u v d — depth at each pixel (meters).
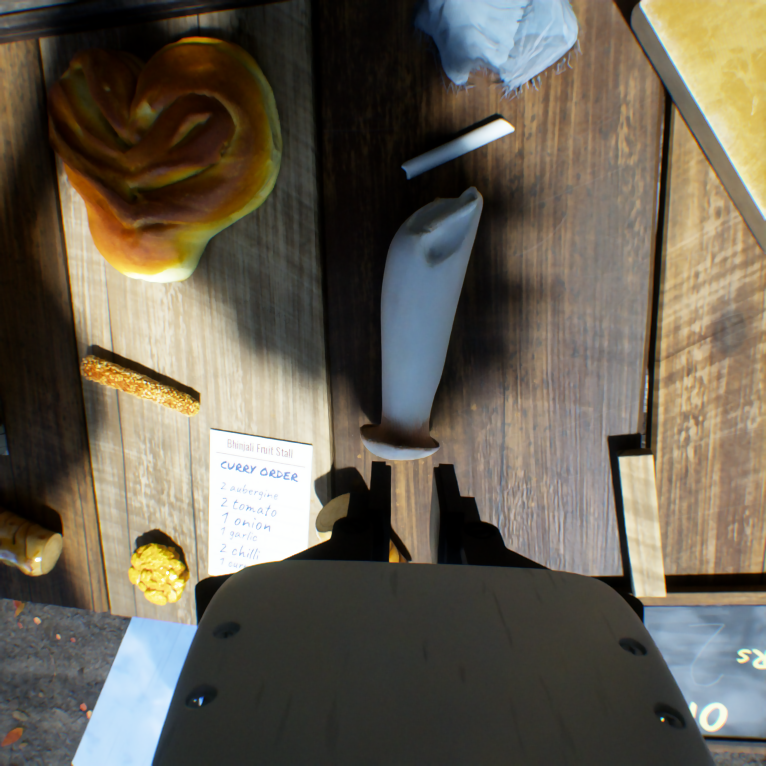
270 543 0.444
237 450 0.437
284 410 0.423
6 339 0.473
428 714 0.106
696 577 0.371
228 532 0.452
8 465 0.497
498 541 0.183
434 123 0.360
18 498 0.501
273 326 0.413
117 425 0.462
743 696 0.371
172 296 0.428
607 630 0.133
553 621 0.134
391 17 0.355
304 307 0.404
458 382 0.387
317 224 0.393
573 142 0.343
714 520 0.362
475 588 0.145
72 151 0.380
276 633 0.128
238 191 0.367
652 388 0.363
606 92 0.334
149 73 0.350
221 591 0.146
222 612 0.136
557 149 0.346
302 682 0.114
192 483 0.454
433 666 0.117
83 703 1.665
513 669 0.118
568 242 0.354
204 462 0.448
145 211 0.370
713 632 0.367
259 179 0.371
